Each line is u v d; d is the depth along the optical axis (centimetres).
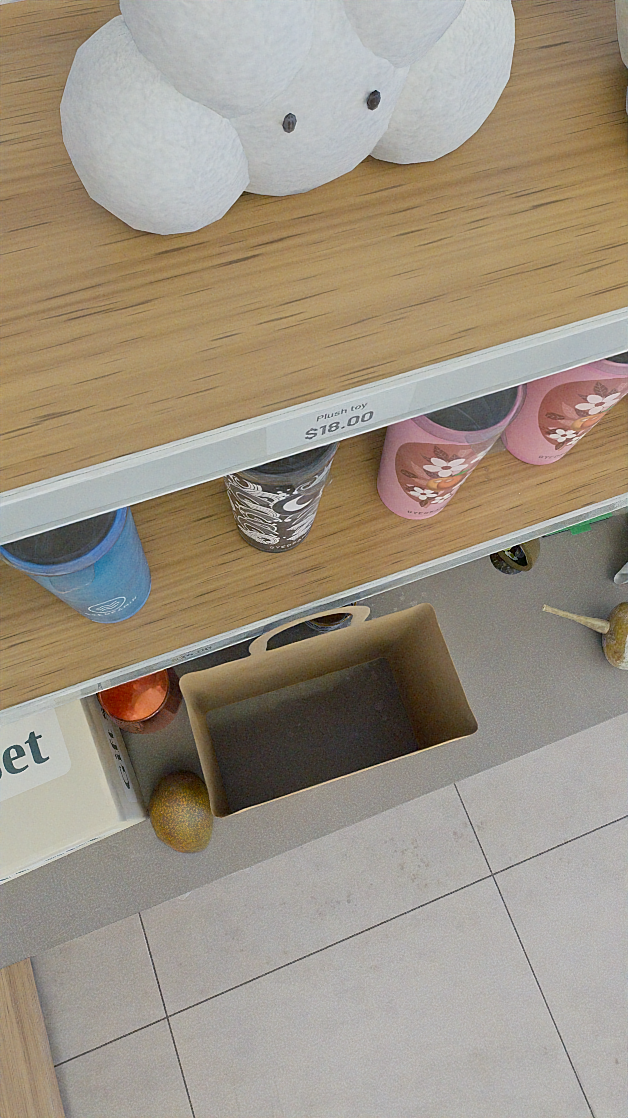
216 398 27.7
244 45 22.3
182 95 24.1
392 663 90.8
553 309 30.1
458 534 61.2
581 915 165.4
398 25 23.7
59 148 31.5
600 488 63.5
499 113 33.8
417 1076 152.9
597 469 64.1
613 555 98.4
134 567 49.4
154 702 88.1
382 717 89.2
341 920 162.2
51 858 75.1
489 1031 156.4
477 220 31.5
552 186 32.4
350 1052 153.6
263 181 28.4
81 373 27.8
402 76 26.5
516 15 36.2
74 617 56.8
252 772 86.1
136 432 27.0
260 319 29.1
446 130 28.8
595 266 31.0
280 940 160.1
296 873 164.9
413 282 30.2
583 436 65.2
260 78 23.3
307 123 25.7
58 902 80.2
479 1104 151.8
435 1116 150.6
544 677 92.1
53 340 28.2
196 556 59.2
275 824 84.2
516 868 168.0
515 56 35.2
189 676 65.2
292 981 157.5
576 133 33.7
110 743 77.1
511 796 173.4
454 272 30.5
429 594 95.0
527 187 32.3
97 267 29.5
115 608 52.6
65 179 31.0
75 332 28.4
